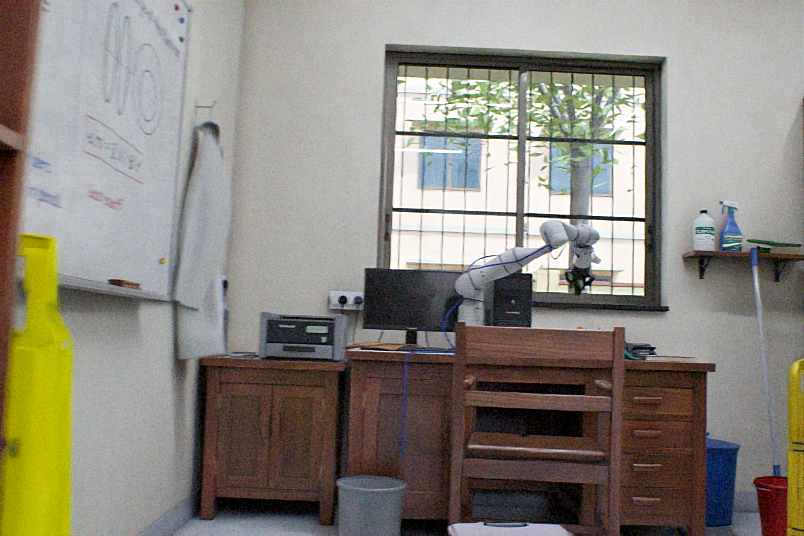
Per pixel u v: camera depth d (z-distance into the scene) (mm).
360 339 3745
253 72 3870
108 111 2124
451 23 3908
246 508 3420
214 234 2962
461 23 3908
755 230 3821
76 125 1917
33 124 1689
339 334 3249
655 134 3976
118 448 2339
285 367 3213
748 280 3795
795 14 3936
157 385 2713
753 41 3918
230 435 3217
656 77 3996
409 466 2968
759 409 3733
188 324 2893
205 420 3430
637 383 3005
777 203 3836
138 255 2425
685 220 3821
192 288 2905
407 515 2952
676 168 3847
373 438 2970
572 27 3913
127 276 2333
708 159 3854
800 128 3876
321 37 3893
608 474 2437
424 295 3445
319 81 3870
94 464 2150
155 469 2718
